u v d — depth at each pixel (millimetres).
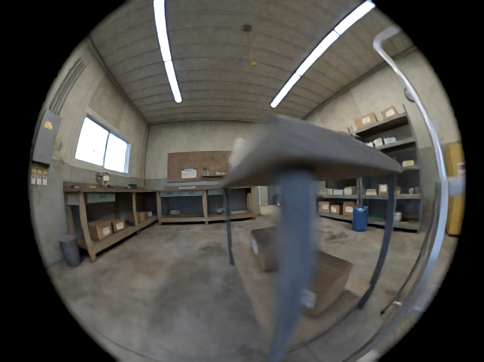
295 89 2266
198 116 3262
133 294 441
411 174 806
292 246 139
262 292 523
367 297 282
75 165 576
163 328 274
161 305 461
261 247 758
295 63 1500
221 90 2307
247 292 531
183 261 1152
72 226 417
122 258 849
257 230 1084
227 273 1000
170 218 2604
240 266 814
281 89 2318
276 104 2936
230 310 545
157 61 1079
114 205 1576
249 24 762
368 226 1440
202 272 989
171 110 2673
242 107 3057
